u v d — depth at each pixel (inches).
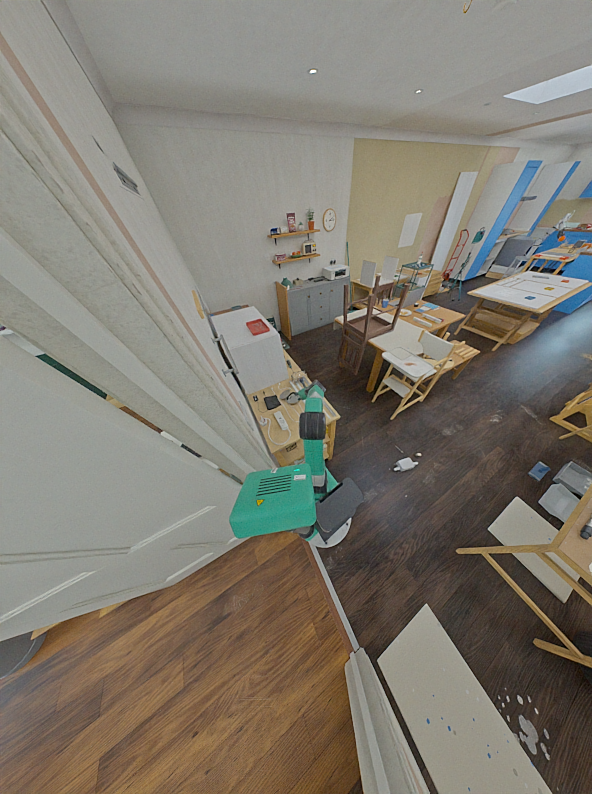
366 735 23.95
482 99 72.14
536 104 80.27
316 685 37.02
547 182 172.01
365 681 31.34
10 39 8.89
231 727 34.49
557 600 42.94
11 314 7.20
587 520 30.53
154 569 33.27
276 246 105.03
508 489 59.25
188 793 30.77
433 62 49.63
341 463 67.95
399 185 116.95
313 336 133.28
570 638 39.27
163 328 10.22
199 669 39.03
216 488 22.17
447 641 39.76
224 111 66.50
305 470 14.17
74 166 9.26
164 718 35.45
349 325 76.15
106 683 38.45
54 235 6.55
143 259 13.97
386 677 37.19
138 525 20.24
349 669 36.31
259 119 72.48
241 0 31.28
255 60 44.36
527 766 30.79
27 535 13.65
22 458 9.85
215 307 109.84
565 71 58.11
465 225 169.36
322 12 34.29
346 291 67.14
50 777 32.24
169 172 71.03
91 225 7.05
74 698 37.44
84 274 7.46
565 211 192.73
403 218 133.39
